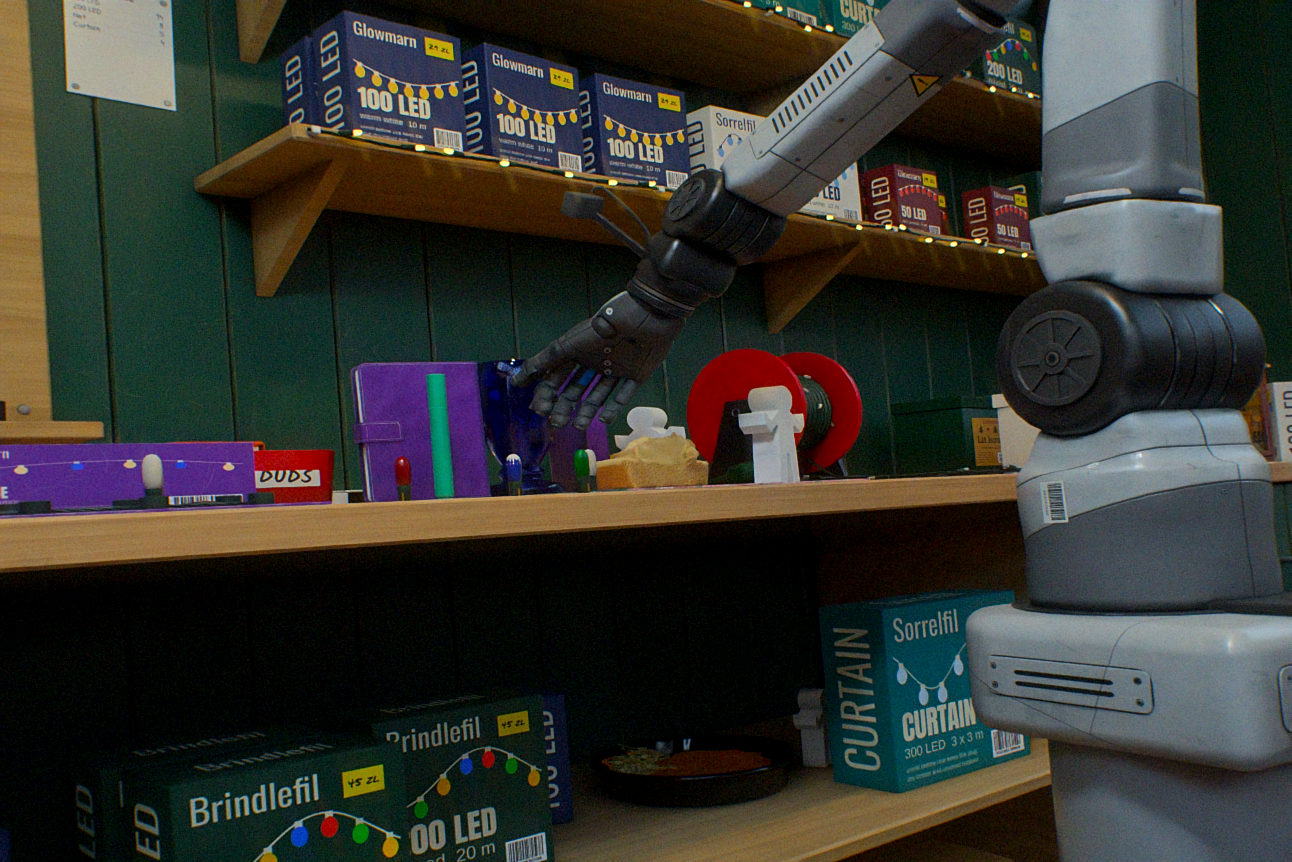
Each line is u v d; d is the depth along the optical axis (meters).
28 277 1.137
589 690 1.568
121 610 1.202
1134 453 0.713
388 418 1.027
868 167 2.058
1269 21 2.193
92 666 1.180
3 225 1.127
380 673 1.378
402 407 1.033
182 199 1.282
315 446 1.354
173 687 1.227
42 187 1.192
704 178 0.954
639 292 0.982
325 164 1.205
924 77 0.851
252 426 1.309
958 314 2.189
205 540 0.718
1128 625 0.668
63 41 1.219
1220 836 0.665
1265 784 0.663
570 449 1.201
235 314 1.308
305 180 1.236
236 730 1.002
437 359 1.466
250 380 1.312
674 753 1.480
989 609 0.779
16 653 1.138
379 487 1.019
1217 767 0.667
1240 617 0.664
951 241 1.780
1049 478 0.744
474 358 1.501
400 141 1.198
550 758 1.247
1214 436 0.733
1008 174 2.341
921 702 1.334
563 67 1.376
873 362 2.016
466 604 1.459
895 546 1.752
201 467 0.891
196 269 1.284
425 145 1.218
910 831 1.194
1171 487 0.702
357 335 1.400
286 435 1.333
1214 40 2.266
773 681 1.788
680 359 1.730
